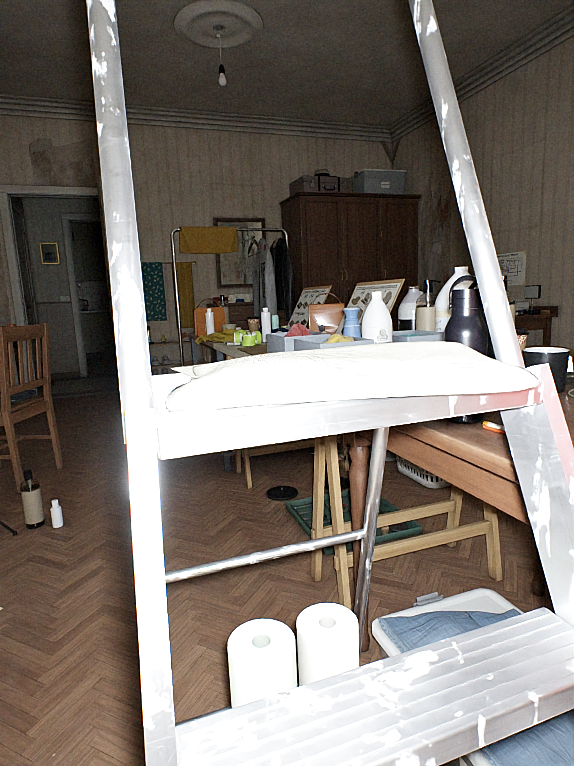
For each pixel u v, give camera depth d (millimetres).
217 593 1612
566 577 432
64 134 4846
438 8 3441
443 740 330
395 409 374
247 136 5446
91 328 8828
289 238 5518
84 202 6373
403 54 4084
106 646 1385
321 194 5164
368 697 363
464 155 491
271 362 416
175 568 1775
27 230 6203
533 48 3938
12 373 2530
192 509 2272
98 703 1188
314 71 4321
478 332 792
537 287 3960
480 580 1619
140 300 365
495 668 386
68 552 1928
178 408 347
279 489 2408
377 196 5386
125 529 2101
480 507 2160
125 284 360
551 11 3542
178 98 4764
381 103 5118
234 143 5410
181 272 5337
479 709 349
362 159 5948
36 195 4878
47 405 2848
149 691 290
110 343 8977
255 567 1758
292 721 347
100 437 3587
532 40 3882
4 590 1684
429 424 833
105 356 8118
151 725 286
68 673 1289
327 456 1437
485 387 351
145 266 5213
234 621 1468
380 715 349
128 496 2461
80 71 4129
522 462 462
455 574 1659
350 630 641
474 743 341
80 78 4255
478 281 483
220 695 1196
